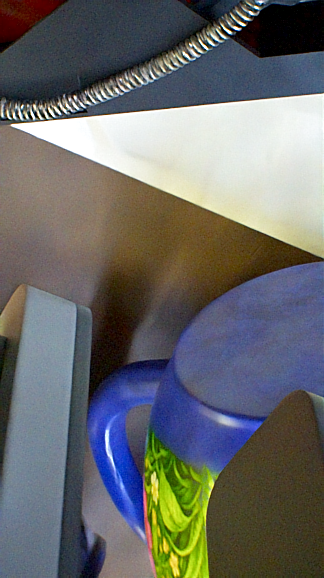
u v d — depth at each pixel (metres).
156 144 0.248
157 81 0.172
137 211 0.261
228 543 0.108
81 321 0.093
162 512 0.220
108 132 0.248
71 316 0.093
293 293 0.234
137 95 0.174
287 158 0.246
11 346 0.090
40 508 0.075
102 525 0.337
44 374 0.086
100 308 0.282
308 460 0.099
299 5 0.181
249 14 0.165
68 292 0.280
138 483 0.310
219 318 0.234
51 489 0.077
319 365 0.207
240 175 0.250
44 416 0.082
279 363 0.212
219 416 0.203
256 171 0.249
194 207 0.258
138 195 0.258
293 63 0.166
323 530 0.092
